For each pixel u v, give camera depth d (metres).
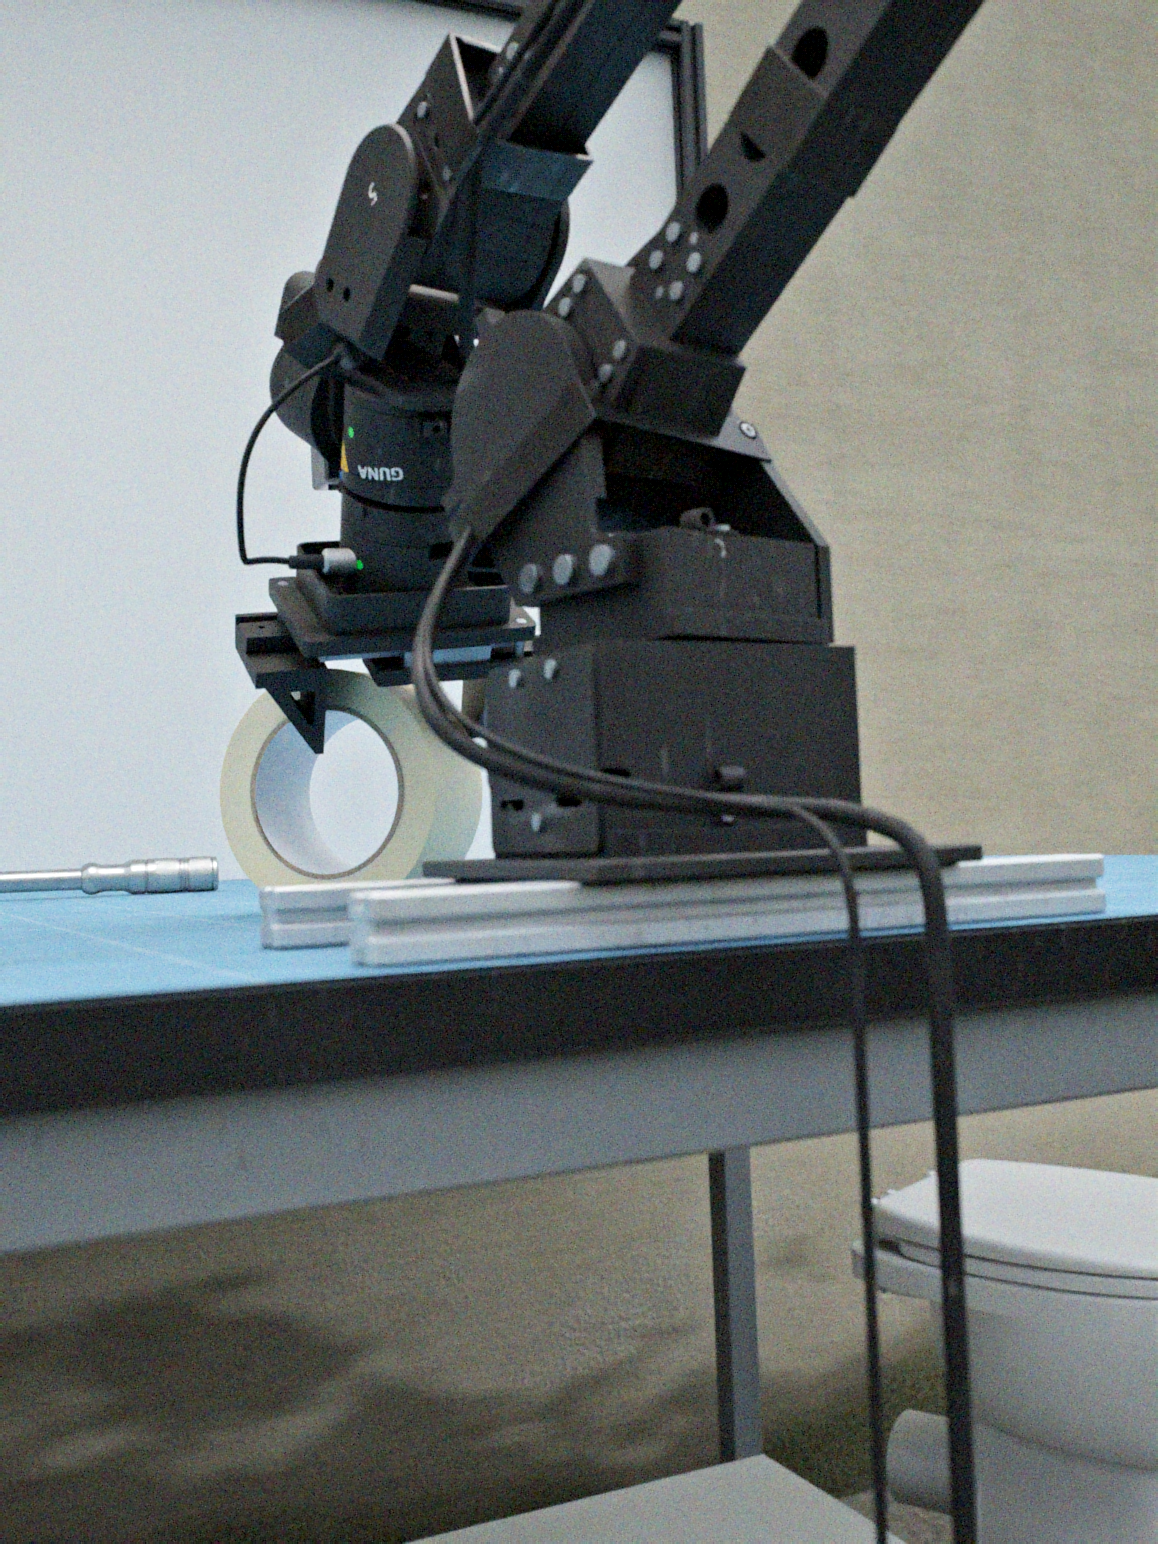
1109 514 2.438
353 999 0.403
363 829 1.606
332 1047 0.400
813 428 2.212
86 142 1.518
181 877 1.177
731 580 0.501
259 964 0.452
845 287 2.248
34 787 1.466
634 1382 2.017
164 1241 1.778
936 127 2.334
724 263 0.494
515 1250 1.958
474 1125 0.426
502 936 0.435
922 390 2.297
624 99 1.790
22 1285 1.712
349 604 0.658
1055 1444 1.564
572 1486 1.973
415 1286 1.900
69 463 1.495
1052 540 2.387
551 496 0.519
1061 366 2.413
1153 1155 2.408
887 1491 2.155
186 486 1.544
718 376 0.524
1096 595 2.418
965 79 2.362
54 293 1.497
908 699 2.257
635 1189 2.032
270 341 1.589
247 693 1.560
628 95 1.792
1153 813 2.444
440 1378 1.908
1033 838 2.341
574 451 0.509
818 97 0.459
